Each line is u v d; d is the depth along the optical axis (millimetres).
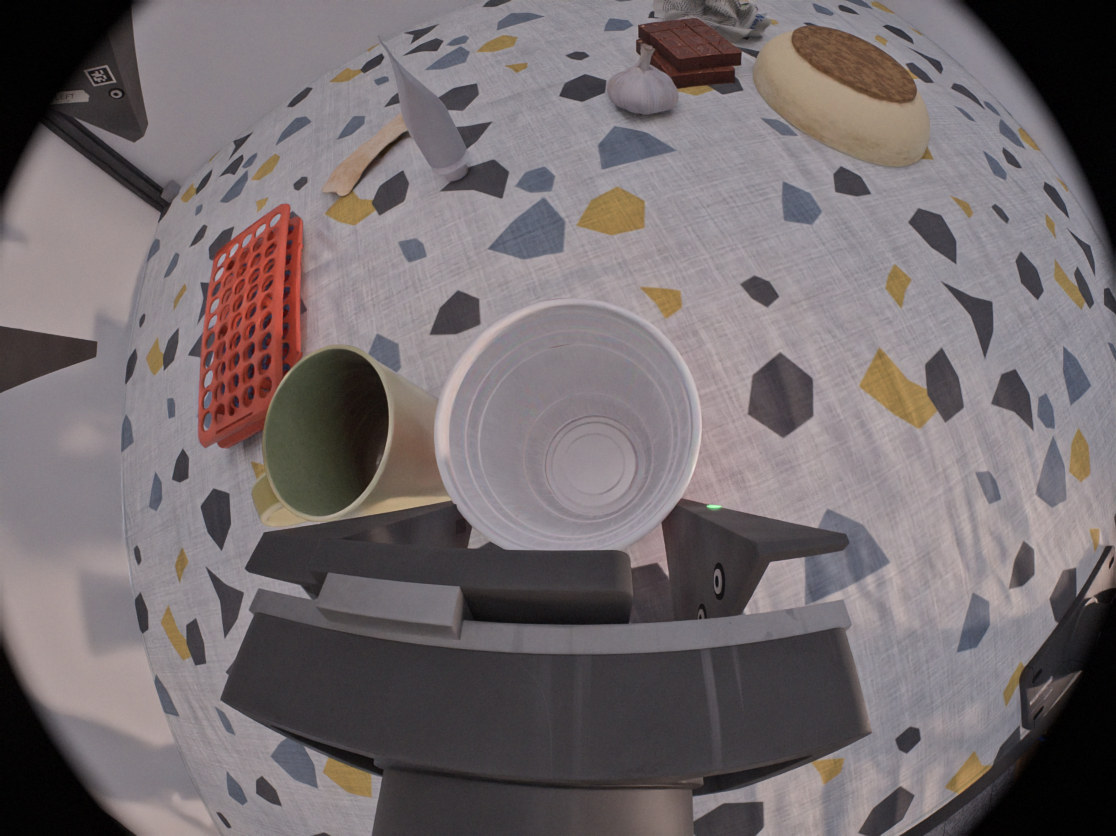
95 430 344
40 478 238
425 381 296
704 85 316
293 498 185
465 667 53
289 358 306
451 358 296
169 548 324
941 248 236
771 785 186
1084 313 179
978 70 240
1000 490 190
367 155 355
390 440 170
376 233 342
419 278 318
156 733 258
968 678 164
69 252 307
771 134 289
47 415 265
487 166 334
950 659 174
